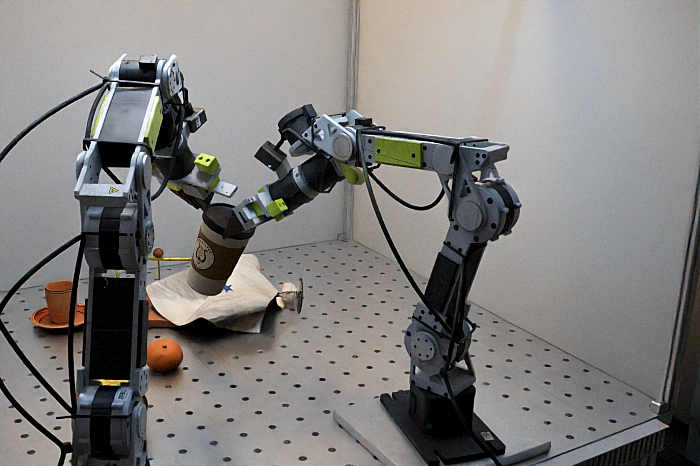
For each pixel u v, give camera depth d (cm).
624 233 144.3
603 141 145.7
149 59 109.4
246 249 211.6
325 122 125.5
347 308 178.9
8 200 176.8
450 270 117.3
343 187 222.3
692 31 127.1
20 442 123.7
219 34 191.9
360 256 212.6
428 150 115.8
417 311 122.4
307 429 130.5
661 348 140.6
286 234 216.8
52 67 174.1
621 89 140.6
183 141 122.0
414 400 127.3
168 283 171.2
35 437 125.2
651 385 143.5
